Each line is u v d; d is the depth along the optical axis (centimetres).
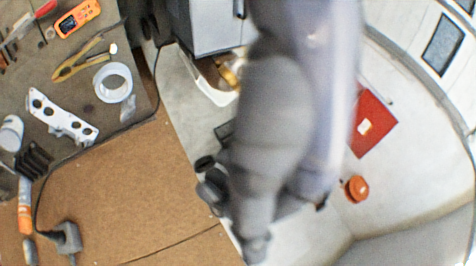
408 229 138.5
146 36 92.9
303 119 5.1
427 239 88.6
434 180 101.1
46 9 14.6
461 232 43.5
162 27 67.2
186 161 61.4
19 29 12.6
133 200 52.8
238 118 5.9
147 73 88.8
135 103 54.7
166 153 62.7
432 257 62.7
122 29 34.1
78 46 29.8
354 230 247.7
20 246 32.0
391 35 97.9
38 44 20.7
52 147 44.2
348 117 5.4
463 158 62.6
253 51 5.3
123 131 59.4
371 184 194.2
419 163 118.7
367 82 152.9
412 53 86.9
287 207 8.0
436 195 98.8
